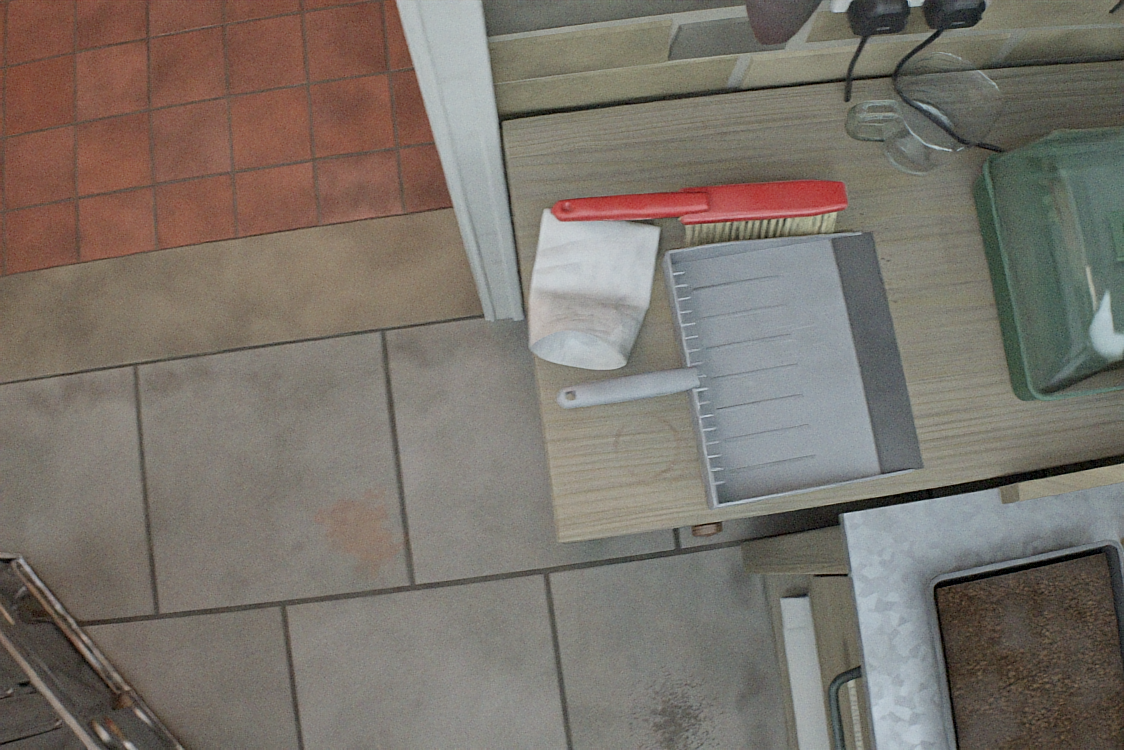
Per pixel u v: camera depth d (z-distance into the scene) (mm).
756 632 1951
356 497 1995
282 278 2059
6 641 1639
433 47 978
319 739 1923
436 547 1980
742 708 1929
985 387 1132
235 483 2000
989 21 1100
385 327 2044
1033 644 1052
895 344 1140
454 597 1965
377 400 2024
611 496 1116
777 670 1939
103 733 1672
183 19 2154
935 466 1119
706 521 1113
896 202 1166
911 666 1085
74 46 2150
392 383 2030
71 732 1578
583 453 1124
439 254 2065
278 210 2085
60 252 2075
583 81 1143
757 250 1154
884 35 1116
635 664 1943
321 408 2022
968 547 1105
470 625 1957
